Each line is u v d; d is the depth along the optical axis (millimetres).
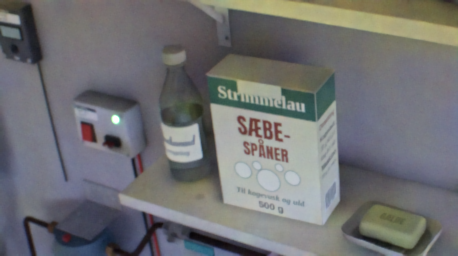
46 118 1459
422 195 1126
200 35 1195
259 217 1089
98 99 1332
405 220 1029
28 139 1518
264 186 1074
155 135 1347
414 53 1054
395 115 1116
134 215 1482
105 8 1253
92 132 1342
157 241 1486
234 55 1056
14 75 1441
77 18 1292
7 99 1487
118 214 1479
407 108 1102
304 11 800
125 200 1141
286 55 1145
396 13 767
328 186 1067
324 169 1042
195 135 1123
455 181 1127
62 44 1340
